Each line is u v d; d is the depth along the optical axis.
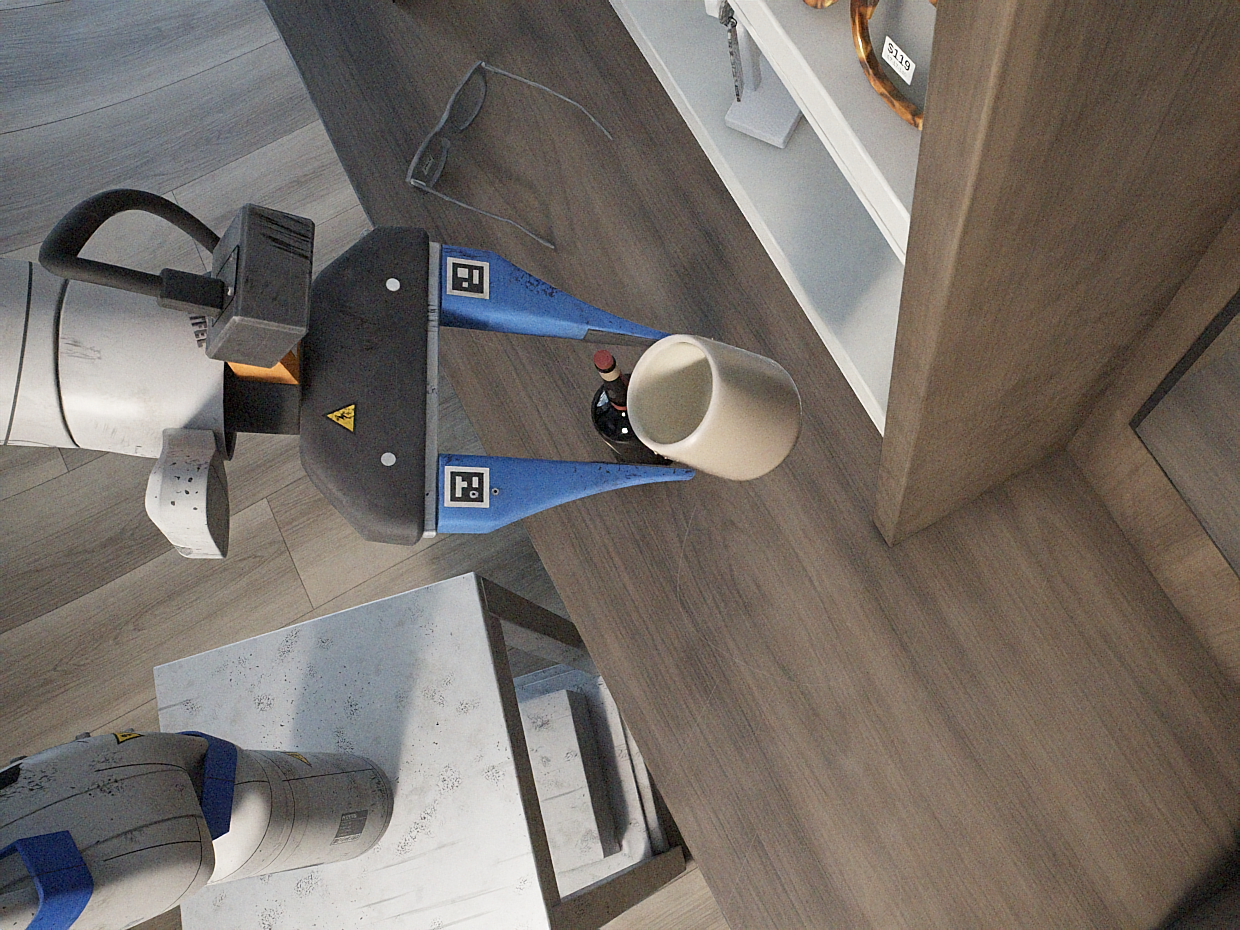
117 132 1.827
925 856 0.738
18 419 0.341
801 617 0.785
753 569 0.795
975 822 0.744
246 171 1.807
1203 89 0.326
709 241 0.875
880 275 0.612
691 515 0.807
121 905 0.514
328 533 1.621
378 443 0.398
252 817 0.633
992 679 0.773
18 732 1.532
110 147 1.818
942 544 0.802
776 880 0.732
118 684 1.552
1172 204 0.414
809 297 0.608
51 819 0.512
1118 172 0.351
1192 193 0.415
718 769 0.753
